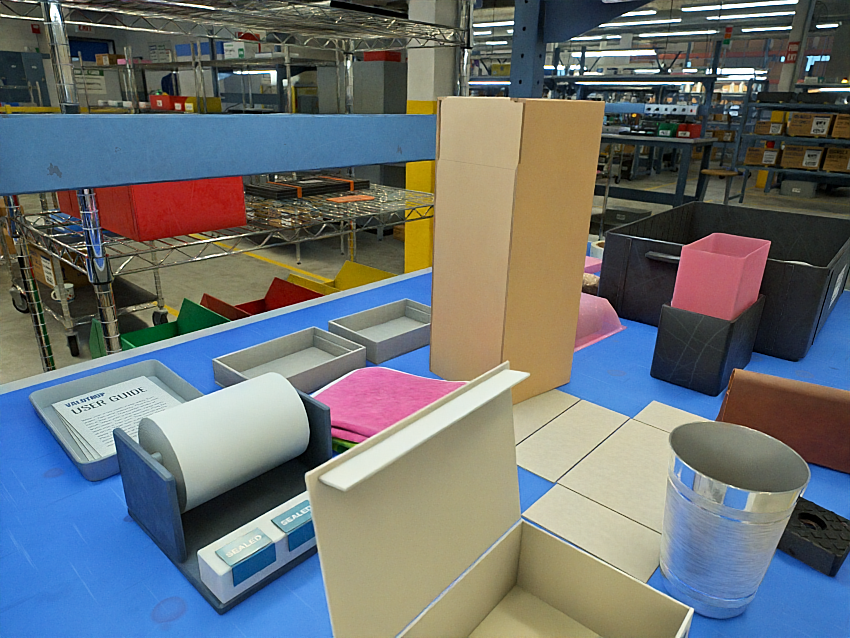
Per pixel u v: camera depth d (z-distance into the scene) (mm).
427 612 297
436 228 614
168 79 9878
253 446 414
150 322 3234
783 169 6801
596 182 9528
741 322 628
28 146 568
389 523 271
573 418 583
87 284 3168
